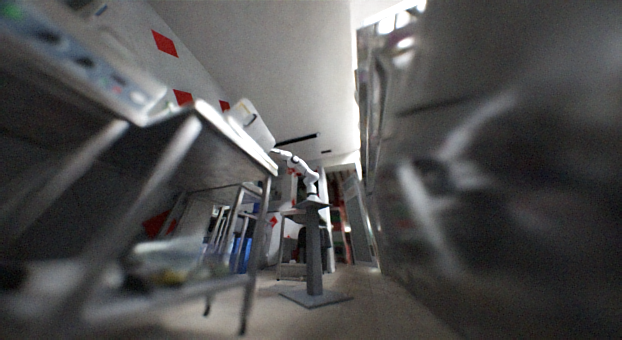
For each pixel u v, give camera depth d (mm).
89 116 610
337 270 2729
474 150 311
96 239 895
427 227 596
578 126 170
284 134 3053
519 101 219
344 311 863
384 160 1038
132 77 682
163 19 1543
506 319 318
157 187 427
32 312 296
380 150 1092
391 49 821
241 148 794
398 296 1161
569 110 174
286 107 2479
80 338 584
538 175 215
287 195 3524
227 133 697
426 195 551
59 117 615
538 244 232
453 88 332
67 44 525
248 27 1594
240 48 1760
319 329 662
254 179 1138
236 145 772
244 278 677
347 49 1762
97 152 539
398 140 711
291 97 2317
